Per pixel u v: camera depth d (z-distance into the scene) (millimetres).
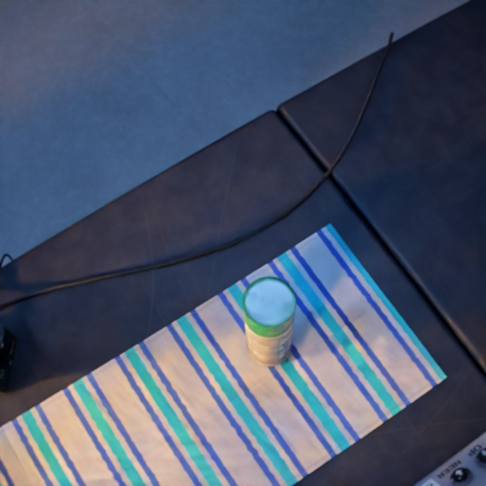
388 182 1203
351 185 1202
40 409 1072
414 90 1271
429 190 1196
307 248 1161
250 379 1084
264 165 1220
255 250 1163
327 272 1145
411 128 1241
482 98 1263
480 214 1177
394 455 1037
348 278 1140
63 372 1094
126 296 1138
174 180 1213
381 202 1189
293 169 1216
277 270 1148
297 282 1140
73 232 1182
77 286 1146
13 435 1058
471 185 1198
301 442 1047
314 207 1189
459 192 1193
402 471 1027
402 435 1047
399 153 1223
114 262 1160
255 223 1180
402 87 1273
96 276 1147
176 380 1086
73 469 1038
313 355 1096
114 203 1200
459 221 1174
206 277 1147
